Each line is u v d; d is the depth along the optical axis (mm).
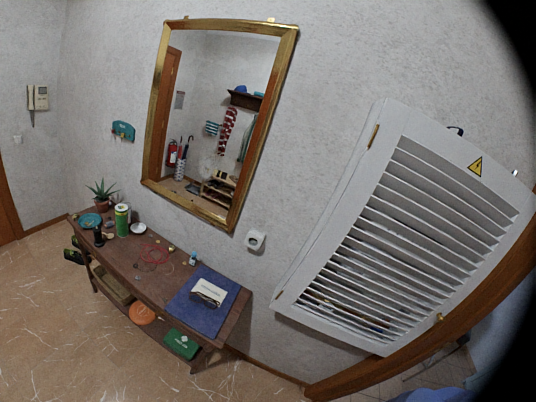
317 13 407
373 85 416
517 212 190
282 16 454
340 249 489
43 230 1574
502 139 242
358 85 437
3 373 487
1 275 983
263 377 1030
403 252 391
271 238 734
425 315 385
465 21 198
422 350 451
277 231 712
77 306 1117
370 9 333
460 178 281
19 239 1346
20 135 1105
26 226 1405
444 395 306
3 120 931
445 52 272
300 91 521
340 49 422
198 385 914
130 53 758
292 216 666
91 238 848
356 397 874
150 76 749
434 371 943
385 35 345
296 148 586
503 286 249
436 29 260
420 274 379
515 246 226
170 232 1006
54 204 1656
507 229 215
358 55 405
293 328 838
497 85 208
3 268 1039
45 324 890
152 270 811
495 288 269
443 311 351
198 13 560
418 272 379
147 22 661
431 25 263
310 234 636
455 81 285
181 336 981
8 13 580
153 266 832
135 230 995
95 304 1193
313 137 550
